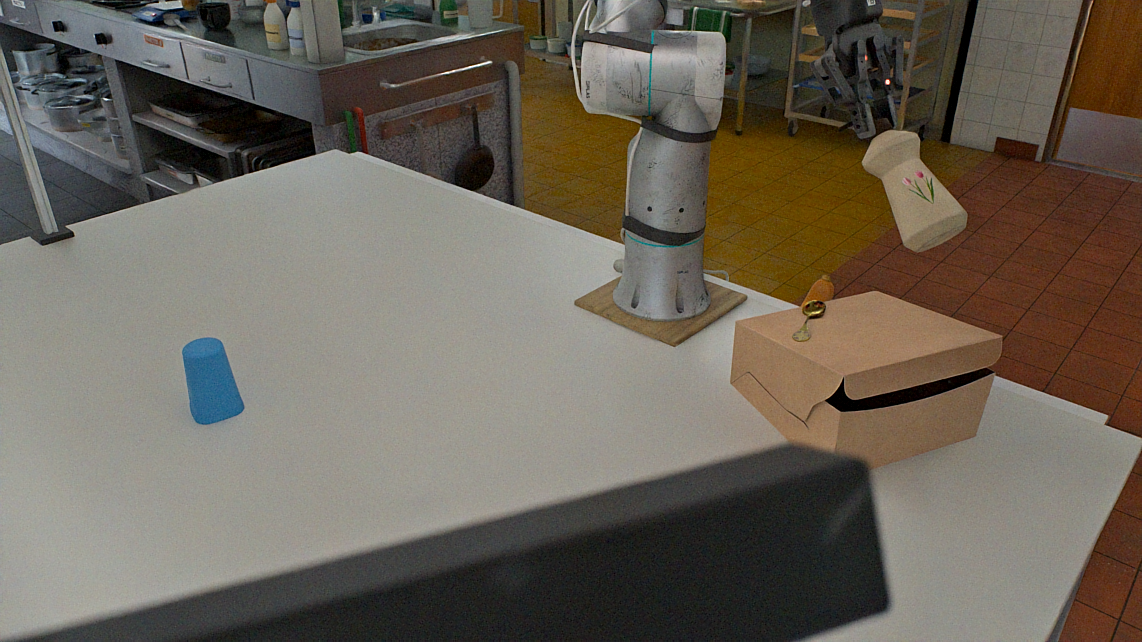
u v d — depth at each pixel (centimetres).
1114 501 100.8
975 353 103.3
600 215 401.6
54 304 142.6
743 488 14.4
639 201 130.1
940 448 109.4
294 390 120.6
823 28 98.0
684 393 120.1
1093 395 273.1
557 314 139.8
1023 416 115.4
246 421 114.2
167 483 103.3
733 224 392.6
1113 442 110.4
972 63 472.7
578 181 440.9
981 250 368.4
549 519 14.6
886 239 378.3
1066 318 316.6
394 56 293.0
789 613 14.4
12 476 104.3
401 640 12.4
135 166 401.3
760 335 111.8
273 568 91.3
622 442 110.4
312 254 159.6
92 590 88.6
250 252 160.4
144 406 117.2
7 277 151.3
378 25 332.4
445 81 313.8
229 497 101.1
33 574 90.5
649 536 13.7
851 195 424.4
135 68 381.8
